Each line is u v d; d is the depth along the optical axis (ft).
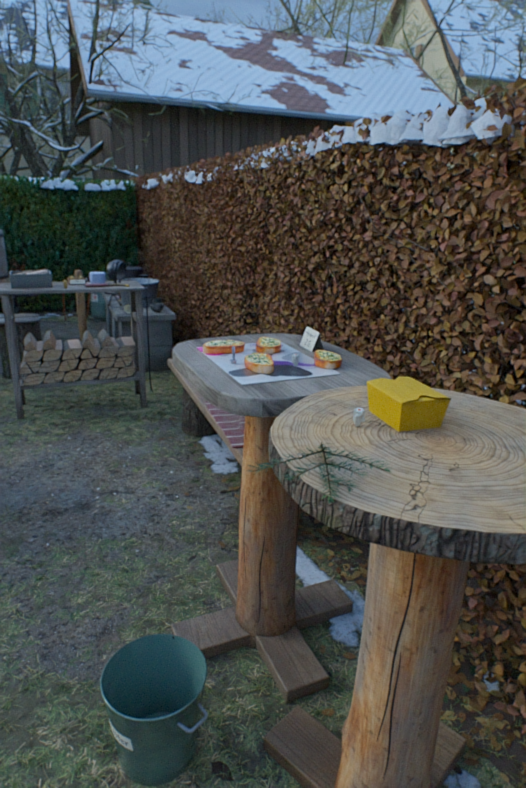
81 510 8.609
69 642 6.037
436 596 3.229
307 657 5.730
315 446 3.072
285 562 5.789
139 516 8.490
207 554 7.625
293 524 5.701
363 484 2.664
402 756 3.665
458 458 2.981
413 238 6.118
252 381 4.573
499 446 3.153
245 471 5.515
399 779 3.734
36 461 10.171
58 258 22.696
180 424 12.090
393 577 3.293
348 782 4.048
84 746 4.898
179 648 5.027
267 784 4.627
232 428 8.117
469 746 5.000
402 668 3.442
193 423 11.383
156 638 5.029
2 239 19.291
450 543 2.339
